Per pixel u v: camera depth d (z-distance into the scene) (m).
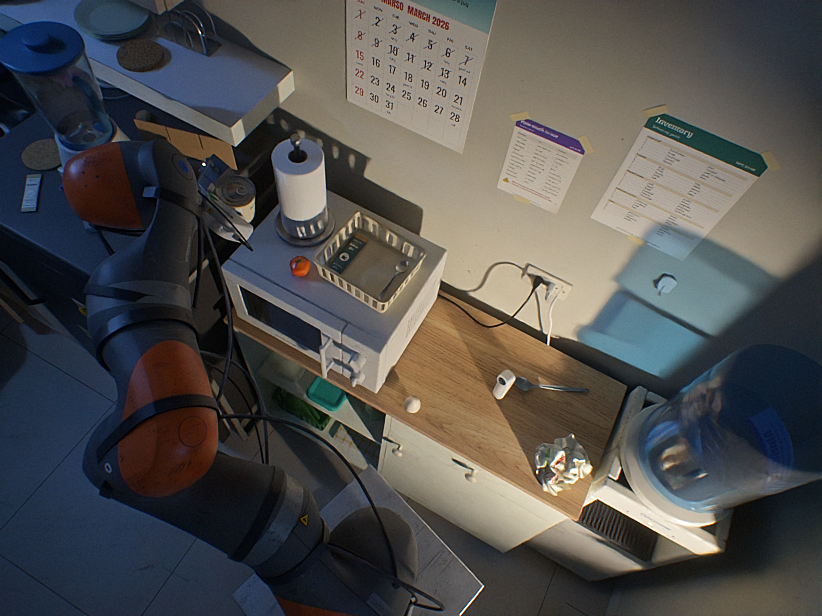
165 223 0.817
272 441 2.280
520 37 1.007
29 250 1.323
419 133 1.298
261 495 0.808
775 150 0.940
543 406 1.542
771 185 0.988
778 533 1.374
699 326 1.333
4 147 1.385
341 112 1.377
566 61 0.999
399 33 1.120
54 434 2.214
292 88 1.383
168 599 1.979
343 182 1.588
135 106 1.493
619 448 1.466
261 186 1.529
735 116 0.929
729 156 0.984
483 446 1.471
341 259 1.385
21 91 1.918
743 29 0.831
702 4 0.832
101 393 2.310
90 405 2.282
